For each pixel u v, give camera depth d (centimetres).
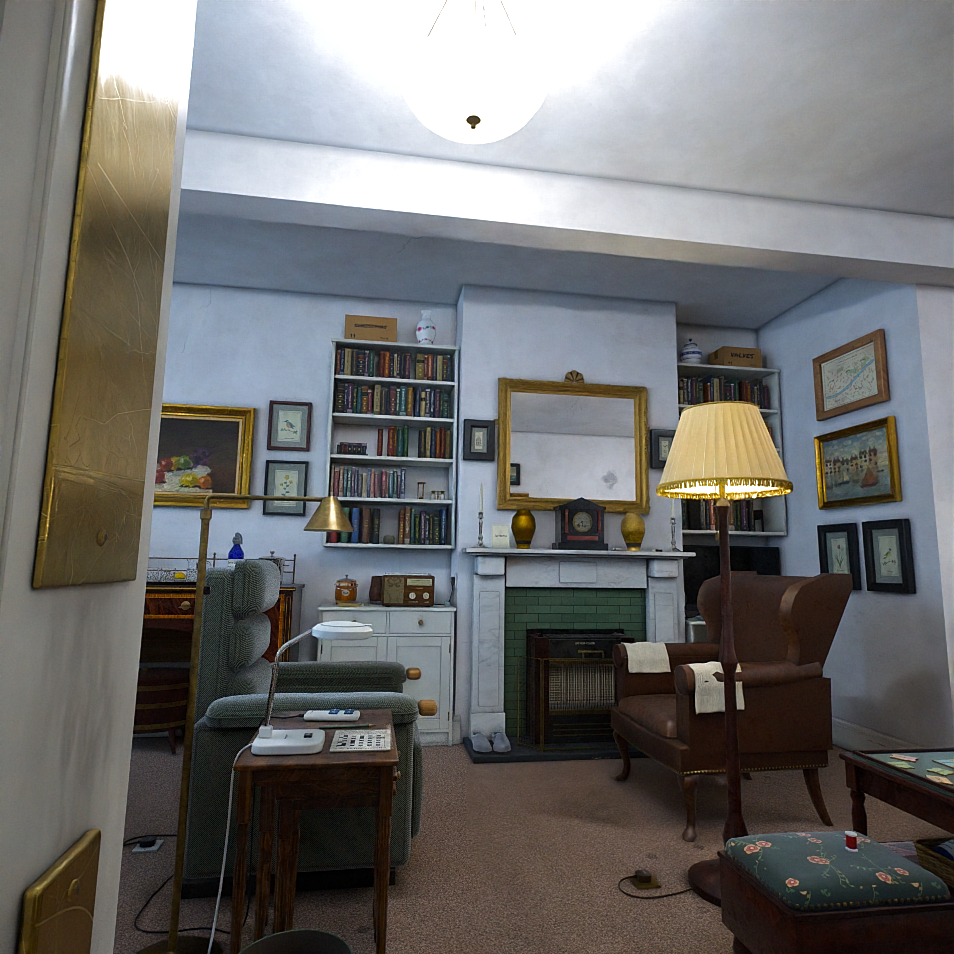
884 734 357.4
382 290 432.9
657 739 270.7
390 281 418.9
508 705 385.9
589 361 428.6
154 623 345.9
